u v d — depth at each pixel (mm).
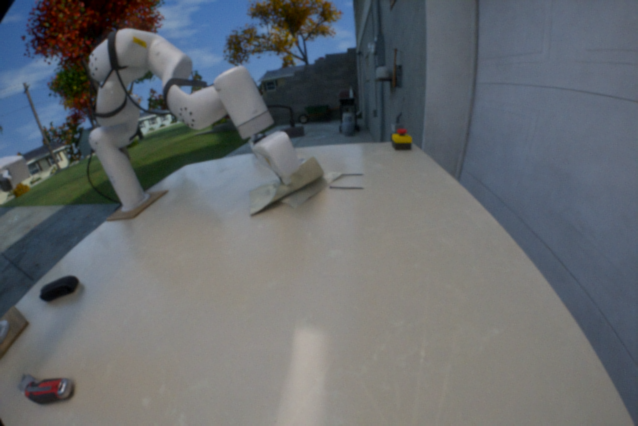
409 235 348
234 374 180
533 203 595
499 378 142
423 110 1104
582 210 378
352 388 166
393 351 192
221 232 411
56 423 80
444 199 438
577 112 347
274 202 498
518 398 120
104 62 248
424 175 556
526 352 153
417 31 932
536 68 454
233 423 138
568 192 428
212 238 396
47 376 120
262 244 366
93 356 169
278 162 349
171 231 436
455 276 261
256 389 168
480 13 628
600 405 75
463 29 727
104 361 168
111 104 382
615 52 173
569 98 362
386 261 304
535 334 165
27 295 240
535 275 231
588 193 354
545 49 385
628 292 218
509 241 299
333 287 274
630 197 226
